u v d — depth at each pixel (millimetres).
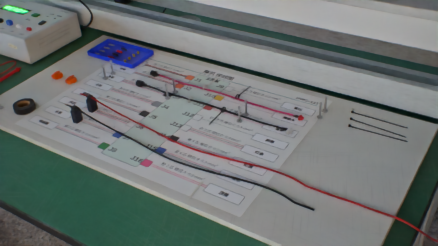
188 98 1495
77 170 1291
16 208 1194
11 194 1231
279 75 1567
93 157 1306
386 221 1086
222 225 1119
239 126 1383
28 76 1688
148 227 1124
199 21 1955
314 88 1547
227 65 1685
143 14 1873
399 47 1309
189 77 1604
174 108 1468
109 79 1617
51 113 1477
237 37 1697
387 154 1262
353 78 1434
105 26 1876
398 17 1260
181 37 1703
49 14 1840
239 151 1297
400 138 1310
